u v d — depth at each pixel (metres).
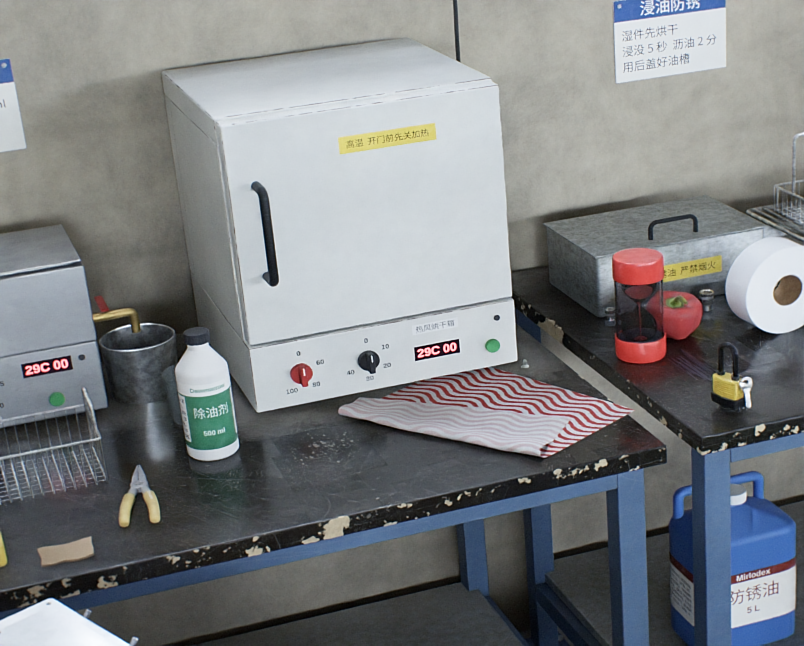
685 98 2.881
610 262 2.599
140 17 2.519
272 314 2.296
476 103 2.285
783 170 3.001
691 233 2.658
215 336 2.545
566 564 3.071
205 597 2.918
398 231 2.315
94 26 2.501
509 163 2.813
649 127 2.878
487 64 2.735
